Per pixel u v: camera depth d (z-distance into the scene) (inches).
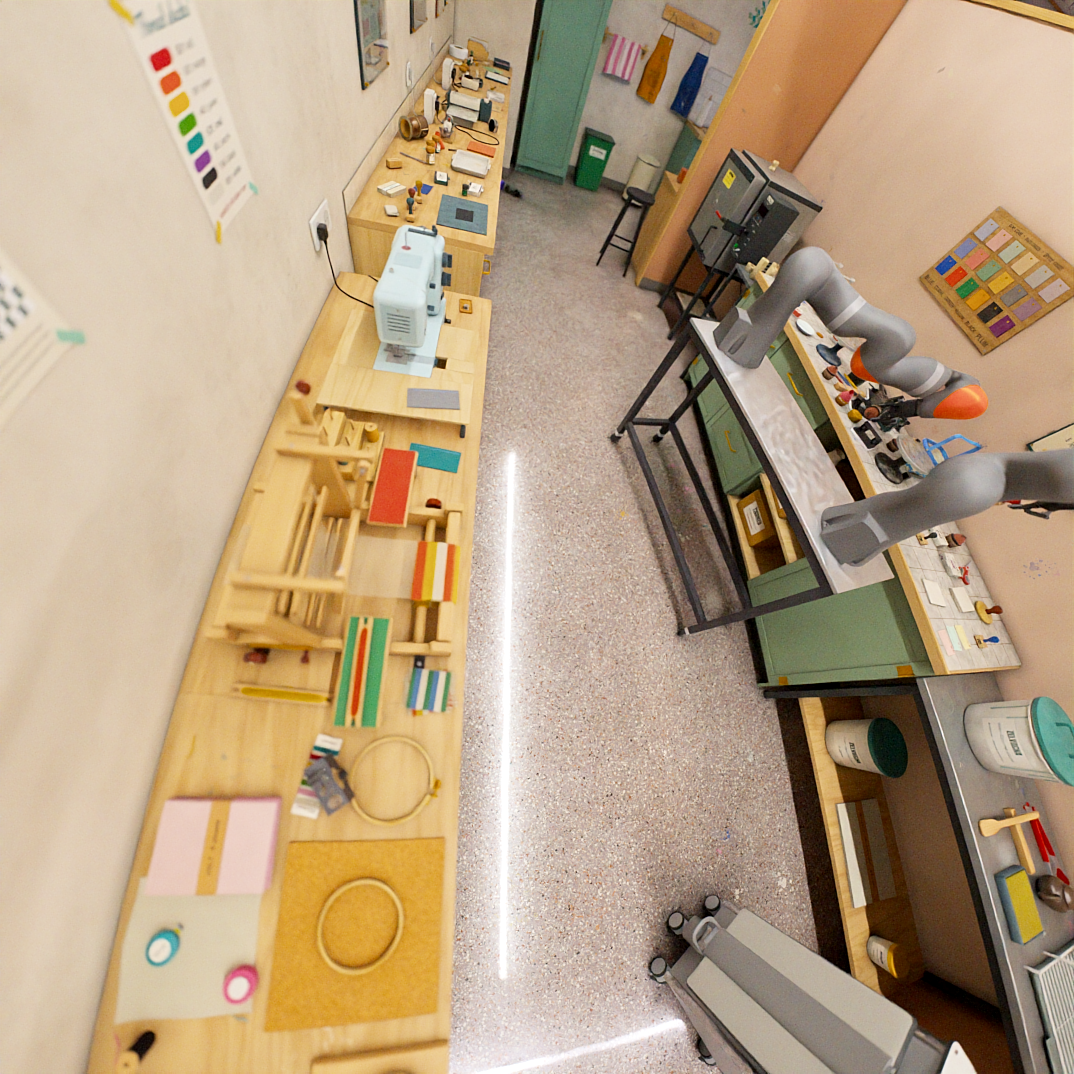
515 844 51.46
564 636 66.78
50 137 12.26
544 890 49.78
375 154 52.65
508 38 102.48
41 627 15.06
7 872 13.20
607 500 81.98
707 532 86.13
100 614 18.34
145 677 21.89
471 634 62.70
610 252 134.08
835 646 56.89
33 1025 13.48
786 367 70.75
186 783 23.04
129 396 18.89
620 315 115.64
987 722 40.70
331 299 45.25
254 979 19.34
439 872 24.84
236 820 22.37
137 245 17.60
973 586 50.16
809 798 65.65
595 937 48.63
